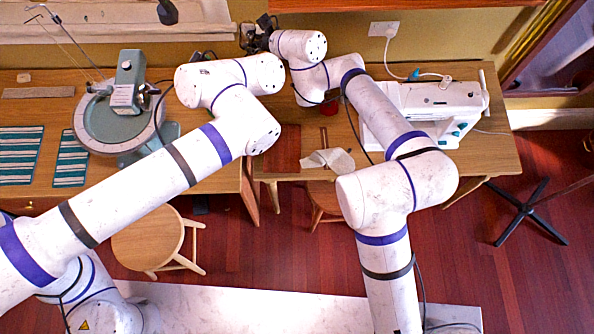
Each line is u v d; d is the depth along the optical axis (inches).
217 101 32.58
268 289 81.77
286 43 48.16
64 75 66.83
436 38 63.67
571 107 87.13
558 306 80.67
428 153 34.95
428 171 33.60
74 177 59.63
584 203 88.97
